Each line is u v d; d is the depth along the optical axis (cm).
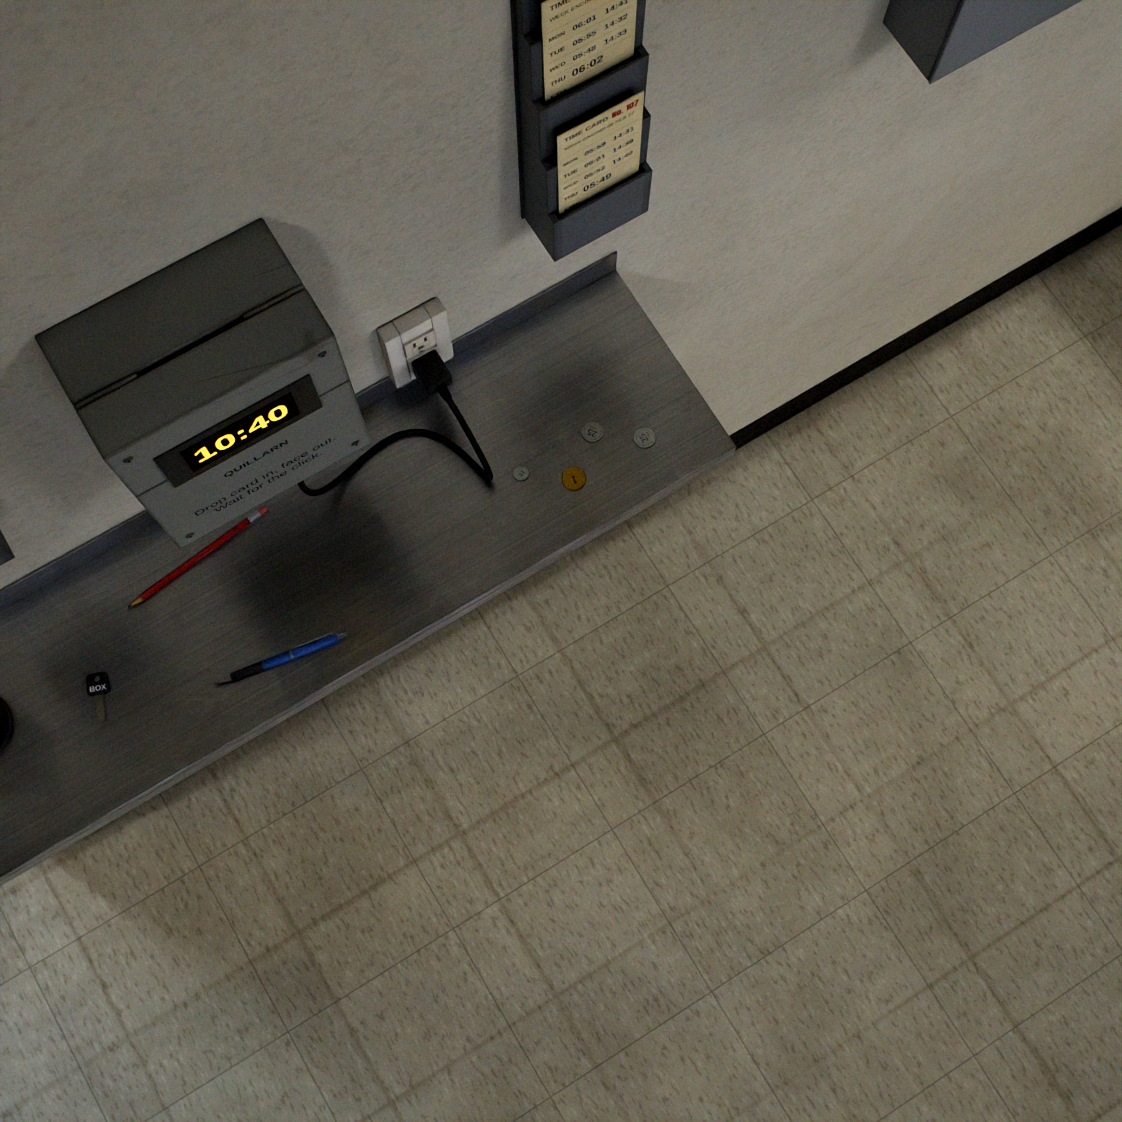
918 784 251.7
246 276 117.6
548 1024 239.7
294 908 243.8
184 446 118.4
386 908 244.2
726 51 138.2
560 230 137.5
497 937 243.3
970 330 275.3
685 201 162.4
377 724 252.6
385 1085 236.6
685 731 253.4
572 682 255.3
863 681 256.5
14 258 106.3
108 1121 234.2
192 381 115.0
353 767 250.4
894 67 162.4
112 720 151.7
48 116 95.6
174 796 248.5
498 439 161.0
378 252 134.6
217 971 240.8
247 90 104.5
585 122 124.9
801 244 194.7
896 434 269.3
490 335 163.4
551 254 142.2
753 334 216.4
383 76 111.9
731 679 256.1
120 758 150.6
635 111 128.0
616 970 242.2
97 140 100.3
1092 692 256.8
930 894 246.7
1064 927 245.7
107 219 108.3
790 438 268.6
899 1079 238.5
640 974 242.1
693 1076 237.9
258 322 116.5
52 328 116.0
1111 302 277.5
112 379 114.9
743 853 247.9
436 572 156.8
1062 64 190.7
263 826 247.4
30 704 151.9
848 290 223.6
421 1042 238.5
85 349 115.5
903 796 251.1
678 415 162.3
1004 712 255.5
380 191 125.8
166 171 107.3
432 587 156.3
